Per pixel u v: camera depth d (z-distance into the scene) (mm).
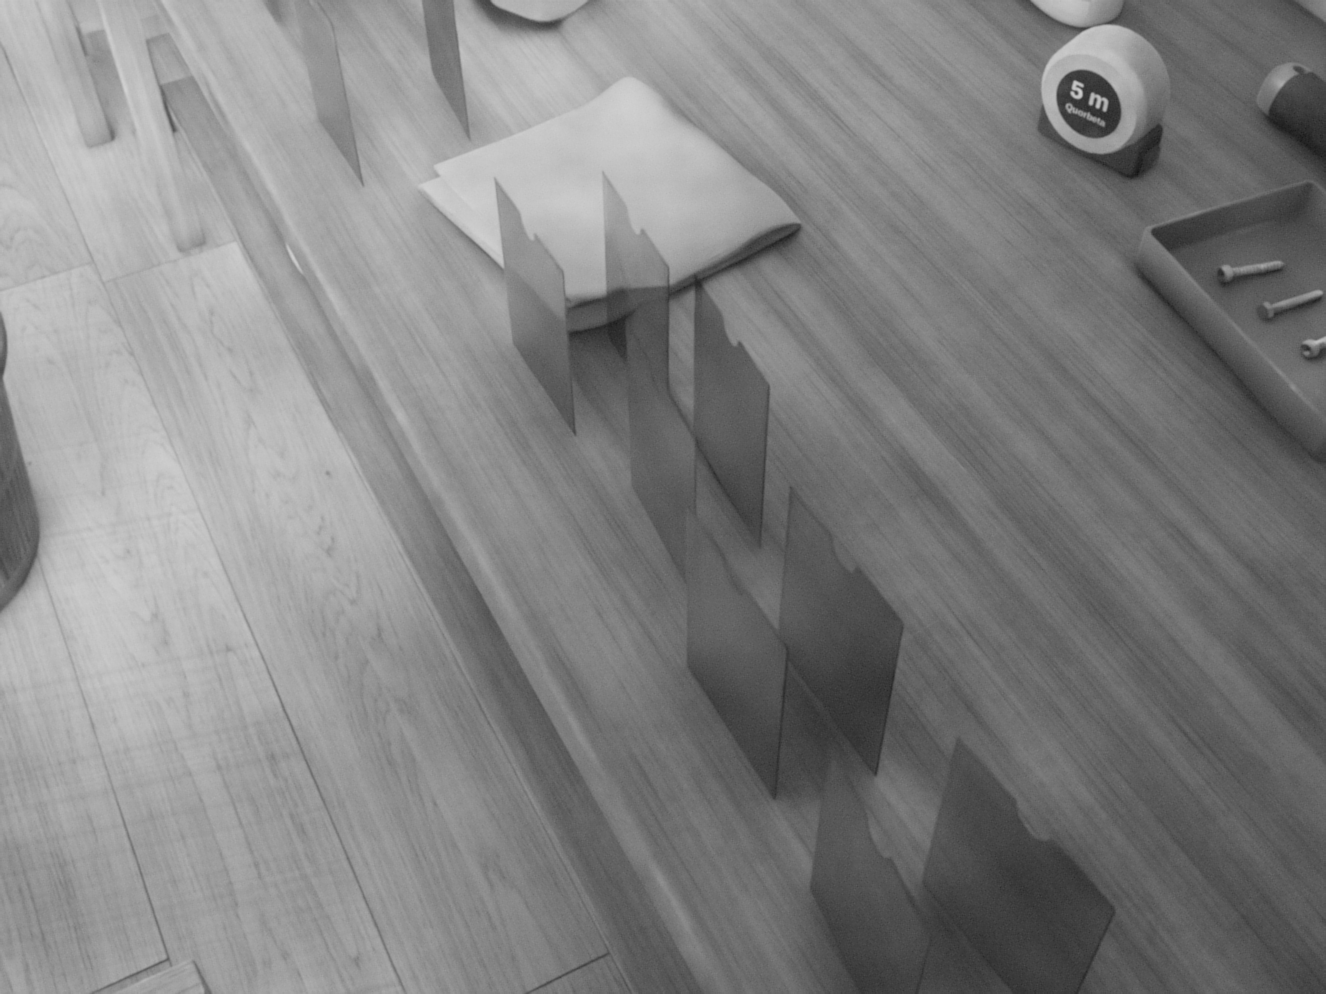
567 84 963
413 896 1566
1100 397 784
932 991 584
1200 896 608
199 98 2044
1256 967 589
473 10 1017
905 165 907
